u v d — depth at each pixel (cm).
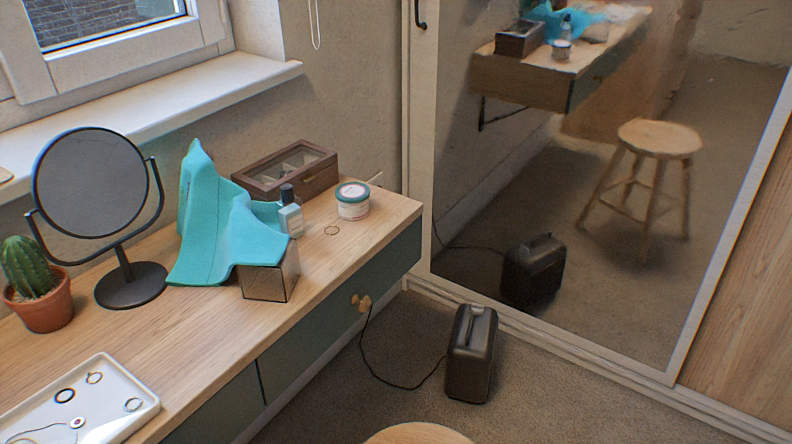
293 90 126.3
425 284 196.1
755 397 146.2
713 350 146.8
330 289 95.0
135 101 104.2
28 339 84.3
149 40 107.7
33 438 69.6
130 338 84.2
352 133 150.7
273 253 87.8
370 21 141.4
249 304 90.0
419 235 118.1
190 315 88.1
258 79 113.1
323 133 140.3
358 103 148.5
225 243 93.3
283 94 124.0
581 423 157.4
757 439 149.9
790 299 128.8
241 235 90.1
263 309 89.0
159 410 72.6
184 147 106.5
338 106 141.8
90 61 99.6
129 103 103.4
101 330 85.6
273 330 85.3
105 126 95.1
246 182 107.8
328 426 157.6
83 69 99.1
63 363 80.3
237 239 89.8
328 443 153.2
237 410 84.4
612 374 168.6
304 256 100.2
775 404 143.8
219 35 120.7
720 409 151.7
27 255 78.8
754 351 140.2
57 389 75.5
